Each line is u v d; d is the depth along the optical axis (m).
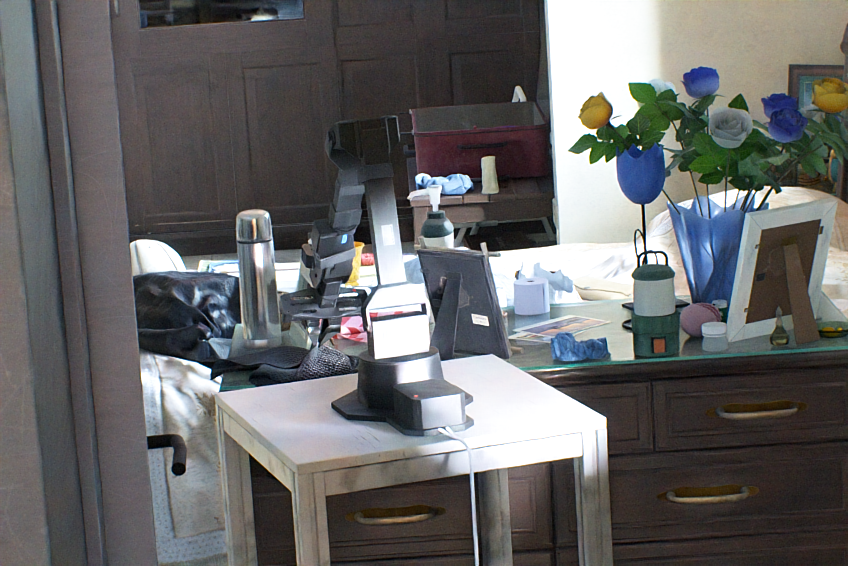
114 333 1.894
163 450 5.081
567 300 5.632
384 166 3.708
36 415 1.639
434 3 9.421
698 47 7.264
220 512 5.082
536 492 4.166
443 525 4.175
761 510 4.178
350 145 3.714
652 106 4.519
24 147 1.671
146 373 5.278
